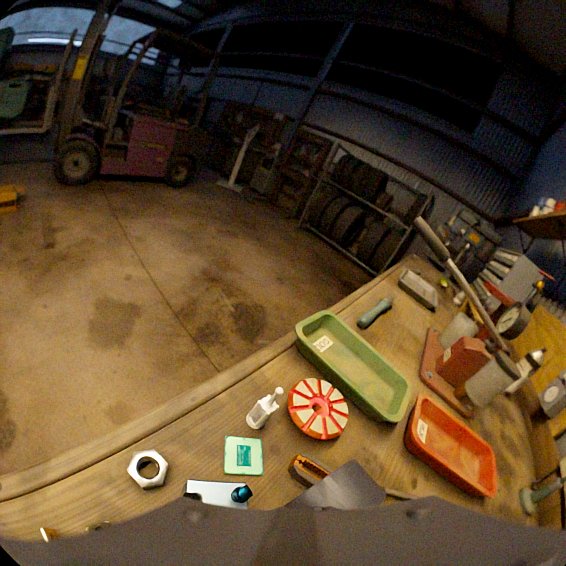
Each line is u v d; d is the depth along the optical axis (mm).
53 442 524
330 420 235
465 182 3056
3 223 1082
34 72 3234
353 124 3909
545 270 962
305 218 4948
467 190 3065
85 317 1056
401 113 3357
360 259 3566
